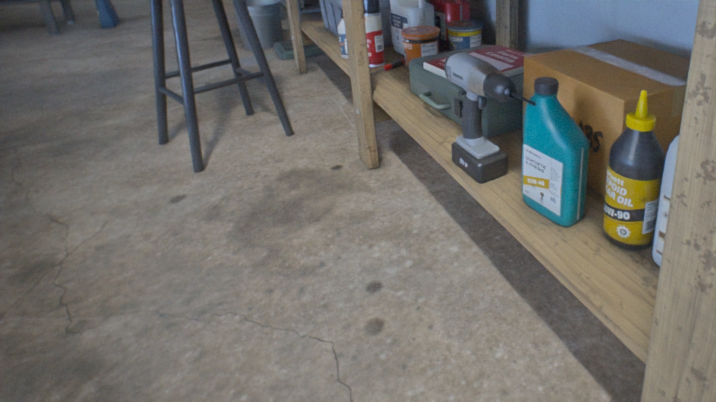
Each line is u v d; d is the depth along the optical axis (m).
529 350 0.798
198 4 4.280
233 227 1.130
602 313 0.580
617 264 0.658
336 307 0.891
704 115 0.360
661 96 0.778
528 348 0.801
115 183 1.329
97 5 3.274
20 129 1.689
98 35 3.119
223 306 0.897
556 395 0.721
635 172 0.640
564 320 0.856
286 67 2.379
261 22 2.673
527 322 0.853
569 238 0.713
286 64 2.430
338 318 0.867
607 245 0.697
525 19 1.605
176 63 2.470
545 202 0.749
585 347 0.802
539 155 0.735
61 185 1.322
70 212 1.197
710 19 0.341
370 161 1.375
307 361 0.782
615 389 0.730
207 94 2.015
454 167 0.922
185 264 1.009
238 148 1.527
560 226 0.741
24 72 2.348
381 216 1.165
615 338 0.818
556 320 0.857
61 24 3.481
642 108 0.642
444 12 1.698
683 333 0.419
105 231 1.121
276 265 1.003
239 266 1.001
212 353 0.799
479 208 1.193
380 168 1.393
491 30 1.816
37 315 0.881
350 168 1.395
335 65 2.403
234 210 1.197
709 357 0.399
